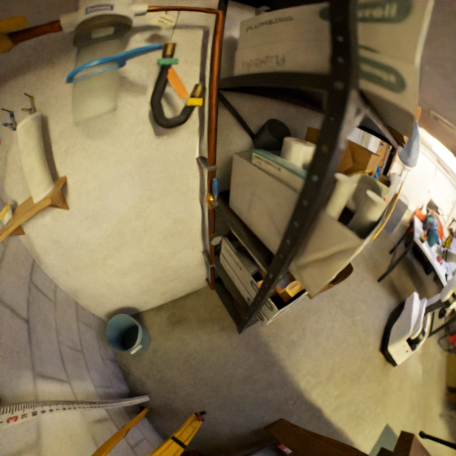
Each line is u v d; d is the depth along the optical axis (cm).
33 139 12.2
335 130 17.1
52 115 16.8
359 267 144.4
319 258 31.7
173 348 86.8
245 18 20.2
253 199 47.0
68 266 49.6
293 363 81.8
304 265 36.4
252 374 77.4
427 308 47.5
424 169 202.8
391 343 62.8
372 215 28.8
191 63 31.7
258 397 64.6
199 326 100.8
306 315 108.9
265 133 51.0
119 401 30.8
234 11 16.2
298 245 34.1
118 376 57.7
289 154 44.9
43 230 34.3
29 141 11.0
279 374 76.6
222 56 33.2
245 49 24.0
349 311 108.1
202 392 66.3
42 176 20.7
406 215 265.5
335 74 12.0
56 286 47.6
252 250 49.7
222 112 48.7
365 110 16.3
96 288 66.4
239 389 69.4
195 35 23.5
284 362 82.9
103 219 50.1
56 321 35.1
